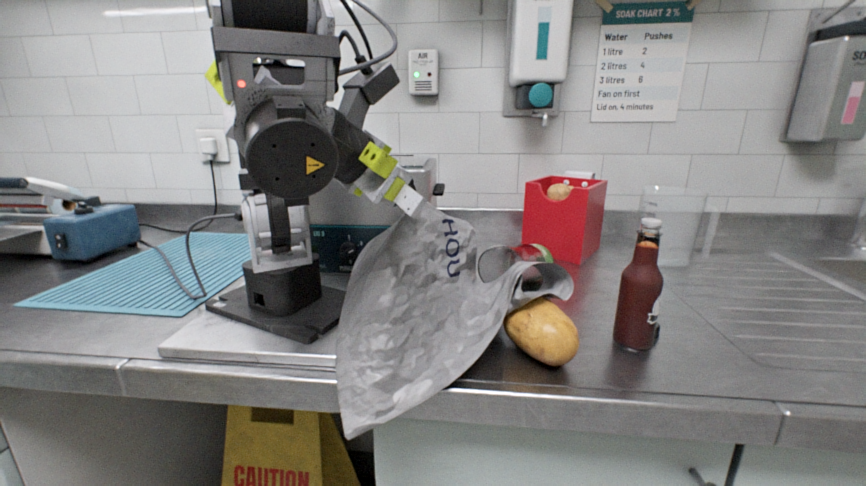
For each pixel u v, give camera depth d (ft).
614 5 2.690
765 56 2.684
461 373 1.367
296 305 1.745
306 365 1.507
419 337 1.413
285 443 2.728
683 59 2.737
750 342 1.674
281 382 1.438
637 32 2.721
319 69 0.912
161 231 3.308
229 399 1.489
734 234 3.031
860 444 1.249
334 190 2.112
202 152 3.230
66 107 3.366
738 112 2.801
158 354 1.585
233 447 2.771
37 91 3.353
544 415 1.351
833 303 2.011
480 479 1.623
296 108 0.791
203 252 2.754
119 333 1.742
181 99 3.232
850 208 2.900
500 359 1.534
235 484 2.772
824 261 2.593
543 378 1.422
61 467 2.236
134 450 2.733
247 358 1.519
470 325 1.554
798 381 1.395
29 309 1.968
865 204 2.703
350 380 1.308
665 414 1.297
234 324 1.712
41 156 3.529
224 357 1.529
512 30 2.696
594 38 2.768
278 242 1.647
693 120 2.848
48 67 3.281
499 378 1.424
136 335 1.725
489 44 2.855
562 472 1.566
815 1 2.564
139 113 3.307
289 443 2.724
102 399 2.481
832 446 1.262
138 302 2.013
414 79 2.899
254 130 0.798
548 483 1.590
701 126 2.854
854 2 2.543
